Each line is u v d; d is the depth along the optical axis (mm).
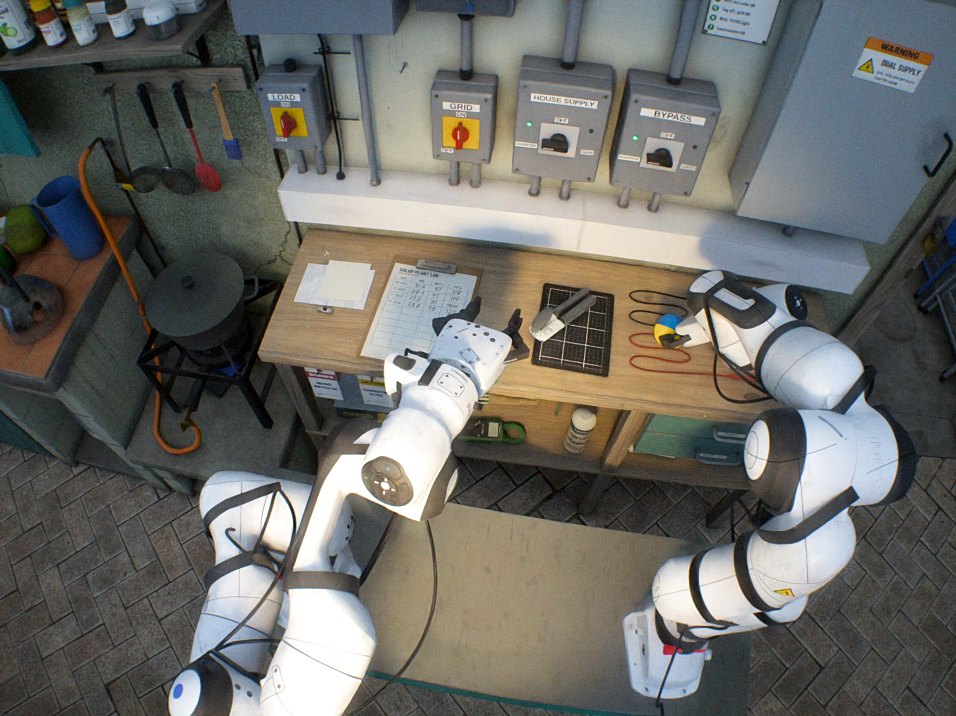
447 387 743
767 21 908
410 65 1115
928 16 716
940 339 2471
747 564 699
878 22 747
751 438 637
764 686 1680
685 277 1497
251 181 1462
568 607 1148
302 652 636
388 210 1324
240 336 1663
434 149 1189
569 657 1092
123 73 1174
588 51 1036
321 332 1386
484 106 1086
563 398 1317
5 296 1279
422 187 1318
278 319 1405
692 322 1158
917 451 2145
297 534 725
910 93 828
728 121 1103
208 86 1196
